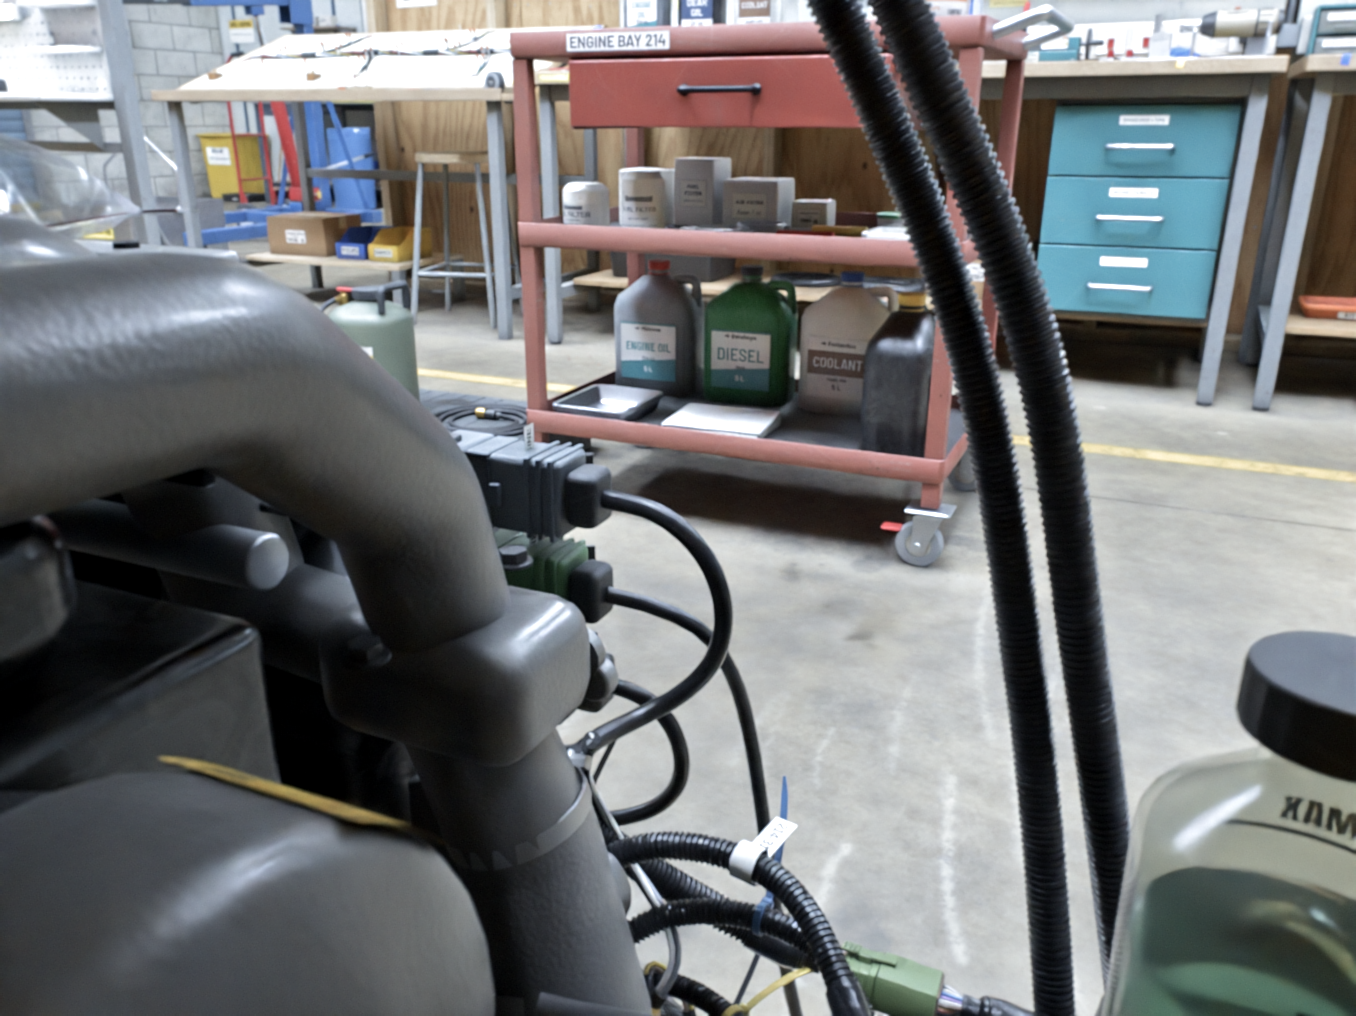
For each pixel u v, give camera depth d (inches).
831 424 87.69
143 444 10.06
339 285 205.77
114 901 7.32
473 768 17.39
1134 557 79.35
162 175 399.94
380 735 17.38
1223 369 137.75
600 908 18.94
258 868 7.95
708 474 97.66
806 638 67.02
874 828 49.19
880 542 82.10
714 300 92.36
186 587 18.12
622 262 153.93
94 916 7.21
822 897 44.87
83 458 9.51
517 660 16.24
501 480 22.25
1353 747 9.65
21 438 8.89
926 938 42.67
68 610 11.46
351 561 15.79
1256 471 98.46
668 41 73.28
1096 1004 39.58
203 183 416.81
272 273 220.99
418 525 14.93
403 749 21.50
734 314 91.24
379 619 16.28
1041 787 19.78
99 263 10.24
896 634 67.55
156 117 394.36
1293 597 72.83
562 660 17.10
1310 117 108.28
